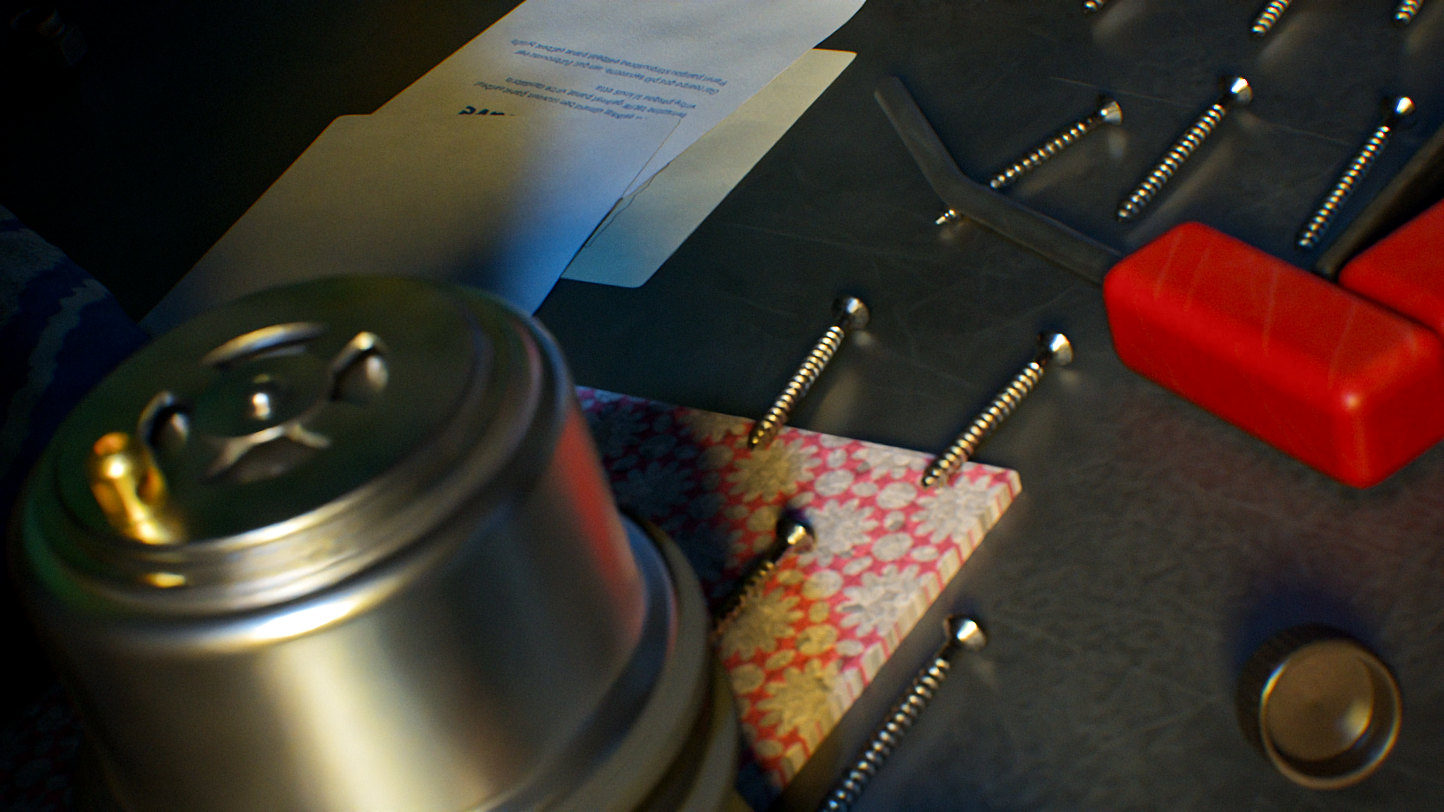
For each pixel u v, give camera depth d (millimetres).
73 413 364
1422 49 586
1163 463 494
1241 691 419
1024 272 555
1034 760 441
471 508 330
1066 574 476
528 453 337
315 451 342
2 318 580
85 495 342
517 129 656
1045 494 496
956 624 462
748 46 662
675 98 650
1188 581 467
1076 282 548
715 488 516
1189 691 445
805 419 533
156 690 331
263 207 660
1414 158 517
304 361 353
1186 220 556
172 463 343
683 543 504
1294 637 414
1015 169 581
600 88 664
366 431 337
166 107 720
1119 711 445
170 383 358
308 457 341
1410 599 449
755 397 544
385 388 344
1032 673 458
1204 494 484
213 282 637
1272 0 609
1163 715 442
